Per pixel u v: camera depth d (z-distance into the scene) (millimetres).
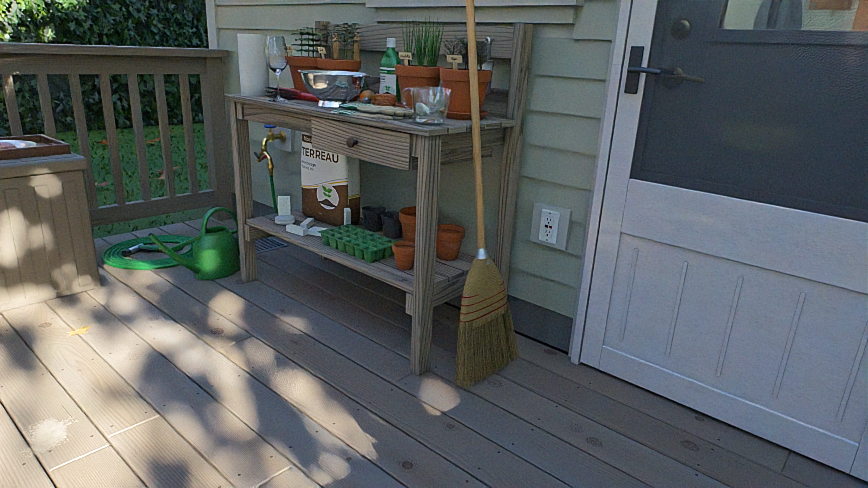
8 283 2155
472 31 1656
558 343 2091
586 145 1846
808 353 1509
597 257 1852
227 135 3352
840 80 1339
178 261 2422
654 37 1602
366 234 2158
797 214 1451
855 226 1375
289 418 1636
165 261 2677
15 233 2127
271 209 3200
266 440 1550
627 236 1778
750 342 1601
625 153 1717
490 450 1545
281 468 1444
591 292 1895
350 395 1758
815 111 1384
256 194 3264
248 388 1767
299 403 1706
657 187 1674
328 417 1648
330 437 1566
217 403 1688
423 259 1742
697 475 1488
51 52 2516
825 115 1372
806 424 1545
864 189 1352
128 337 2029
